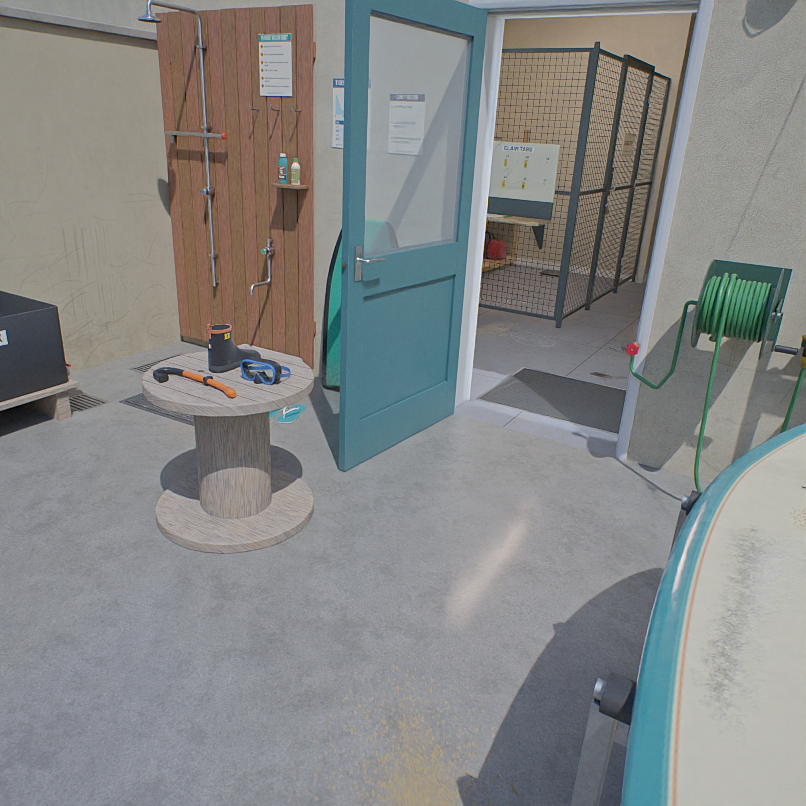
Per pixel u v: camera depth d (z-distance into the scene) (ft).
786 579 3.985
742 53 9.147
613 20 24.444
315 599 7.885
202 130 14.267
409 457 11.419
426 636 7.398
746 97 9.272
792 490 5.019
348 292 9.719
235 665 6.870
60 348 11.804
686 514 5.345
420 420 12.294
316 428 12.330
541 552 8.997
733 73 9.267
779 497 4.919
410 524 9.482
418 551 8.883
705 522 4.642
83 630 7.231
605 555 9.004
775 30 8.888
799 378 9.597
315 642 7.230
